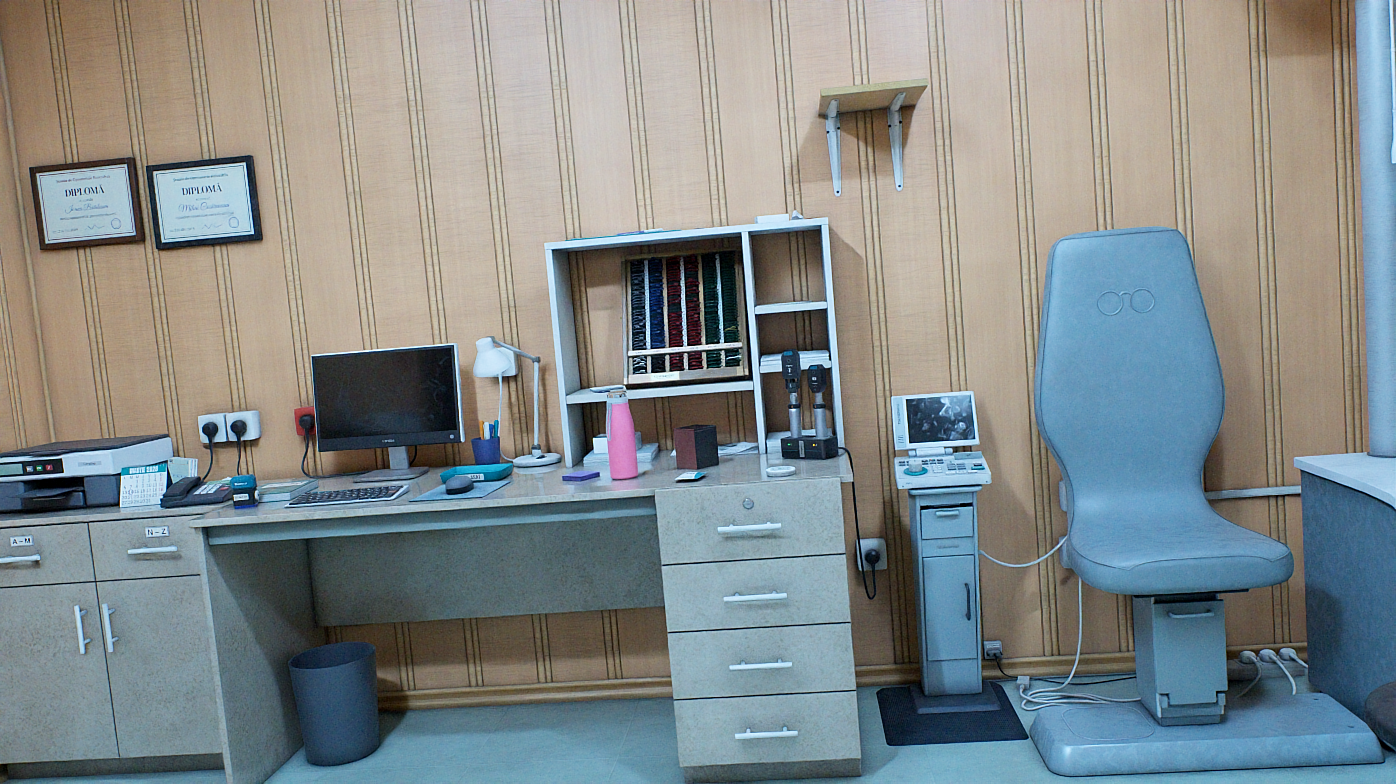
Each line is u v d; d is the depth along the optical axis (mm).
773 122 3138
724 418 3229
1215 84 3028
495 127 3207
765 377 3208
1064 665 3204
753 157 3152
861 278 3158
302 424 3265
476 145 3216
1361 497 2567
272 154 3274
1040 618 3205
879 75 3101
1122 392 2898
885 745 2827
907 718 2962
